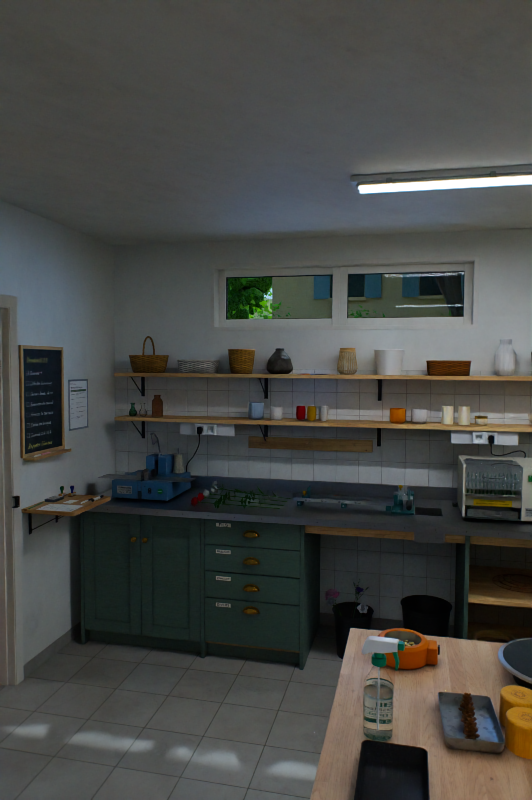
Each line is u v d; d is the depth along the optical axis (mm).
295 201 3194
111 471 4440
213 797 2526
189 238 4149
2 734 2947
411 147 2393
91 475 4162
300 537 3550
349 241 4036
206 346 4295
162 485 3855
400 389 4013
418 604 3837
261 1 1436
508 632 3822
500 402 3880
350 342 4071
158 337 4370
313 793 1248
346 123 2159
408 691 1641
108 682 3433
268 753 2814
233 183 2882
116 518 3795
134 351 4417
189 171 2707
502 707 1490
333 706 1567
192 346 4317
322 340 4112
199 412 4330
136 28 1555
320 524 3471
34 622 3557
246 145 2381
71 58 1710
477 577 3726
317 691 3351
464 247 3879
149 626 3786
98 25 1542
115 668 3591
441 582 4024
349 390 4087
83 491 4064
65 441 3841
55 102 1999
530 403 3842
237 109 2046
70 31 1571
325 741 1421
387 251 3985
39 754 2799
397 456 4041
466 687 1663
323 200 3171
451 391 3942
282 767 2717
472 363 3907
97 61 1726
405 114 2079
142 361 4173
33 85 1878
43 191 3035
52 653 3732
